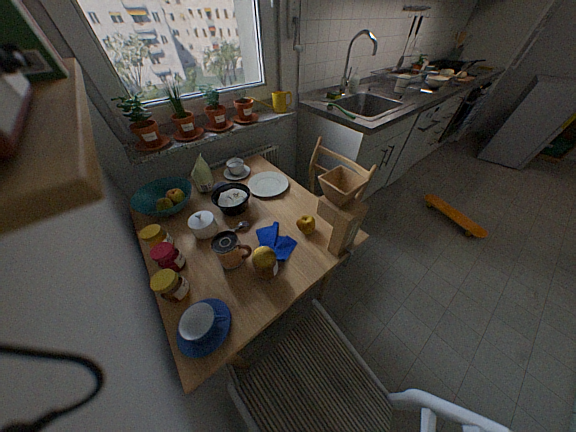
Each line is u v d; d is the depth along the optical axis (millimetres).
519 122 2070
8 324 207
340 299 1257
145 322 472
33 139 171
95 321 324
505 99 2629
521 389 952
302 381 659
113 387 286
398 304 1234
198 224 657
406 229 1665
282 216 779
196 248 673
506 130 2165
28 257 274
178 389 444
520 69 2423
